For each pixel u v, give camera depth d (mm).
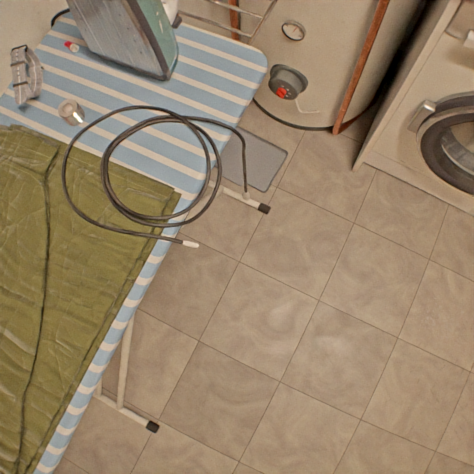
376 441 1182
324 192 1376
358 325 1270
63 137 512
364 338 1260
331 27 886
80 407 435
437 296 1280
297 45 986
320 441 1191
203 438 1207
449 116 864
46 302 454
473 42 648
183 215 486
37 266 458
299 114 1322
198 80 523
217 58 531
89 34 459
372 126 1328
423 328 1258
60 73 537
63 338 444
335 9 825
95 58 540
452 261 1304
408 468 1155
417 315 1269
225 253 1341
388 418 1197
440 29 656
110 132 511
